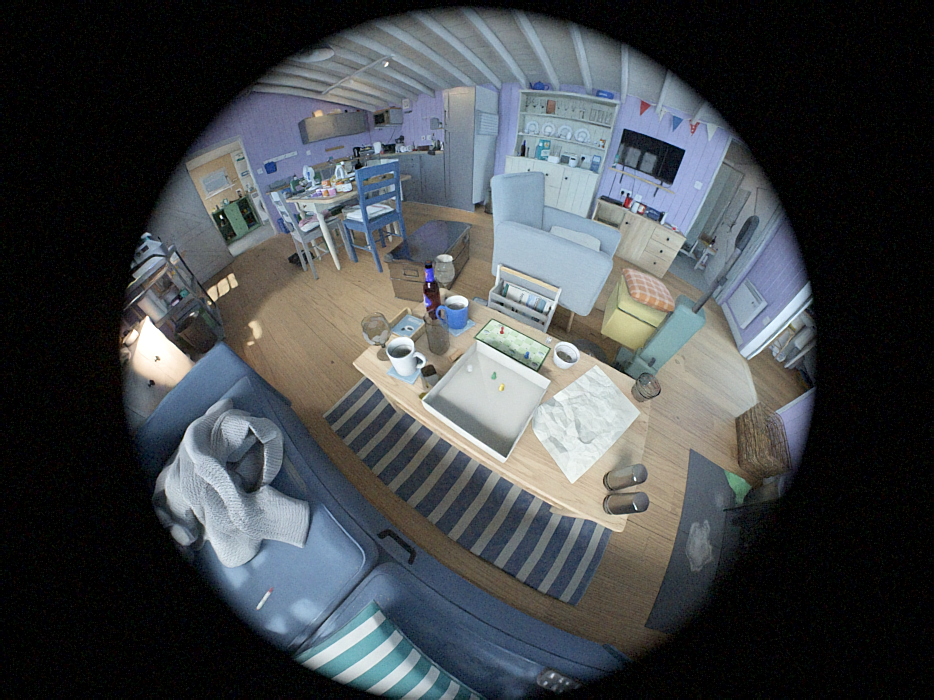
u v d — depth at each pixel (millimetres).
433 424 570
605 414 585
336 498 525
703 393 1114
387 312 1504
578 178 1893
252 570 266
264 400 621
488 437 548
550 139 1972
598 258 937
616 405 602
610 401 611
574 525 732
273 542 330
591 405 605
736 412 996
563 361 650
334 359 1242
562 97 1481
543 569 628
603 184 2046
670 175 1409
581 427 563
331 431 969
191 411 478
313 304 1580
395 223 2225
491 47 952
